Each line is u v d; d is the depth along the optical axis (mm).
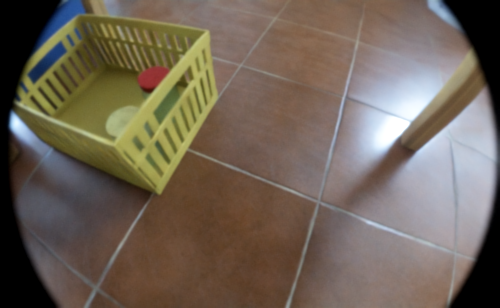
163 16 807
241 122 545
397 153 513
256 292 360
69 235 390
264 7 857
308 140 523
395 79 657
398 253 396
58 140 404
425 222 427
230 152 499
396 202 449
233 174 472
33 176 448
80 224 403
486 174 491
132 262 375
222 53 684
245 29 762
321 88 617
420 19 918
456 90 354
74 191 437
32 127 411
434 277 370
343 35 771
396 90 630
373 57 711
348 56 704
